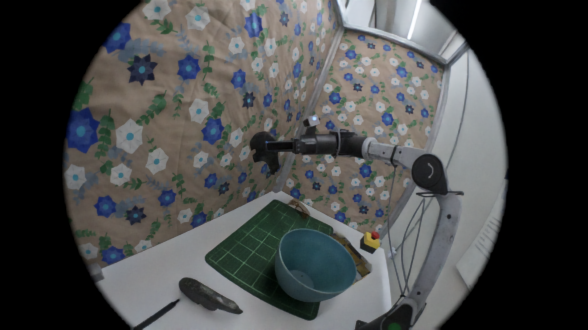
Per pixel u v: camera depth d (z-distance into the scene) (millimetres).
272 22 258
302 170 751
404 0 775
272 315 222
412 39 1435
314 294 200
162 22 101
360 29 488
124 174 160
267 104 423
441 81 393
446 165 880
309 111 667
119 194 157
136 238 203
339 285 269
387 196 594
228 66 249
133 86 123
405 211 1417
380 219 616
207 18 150
